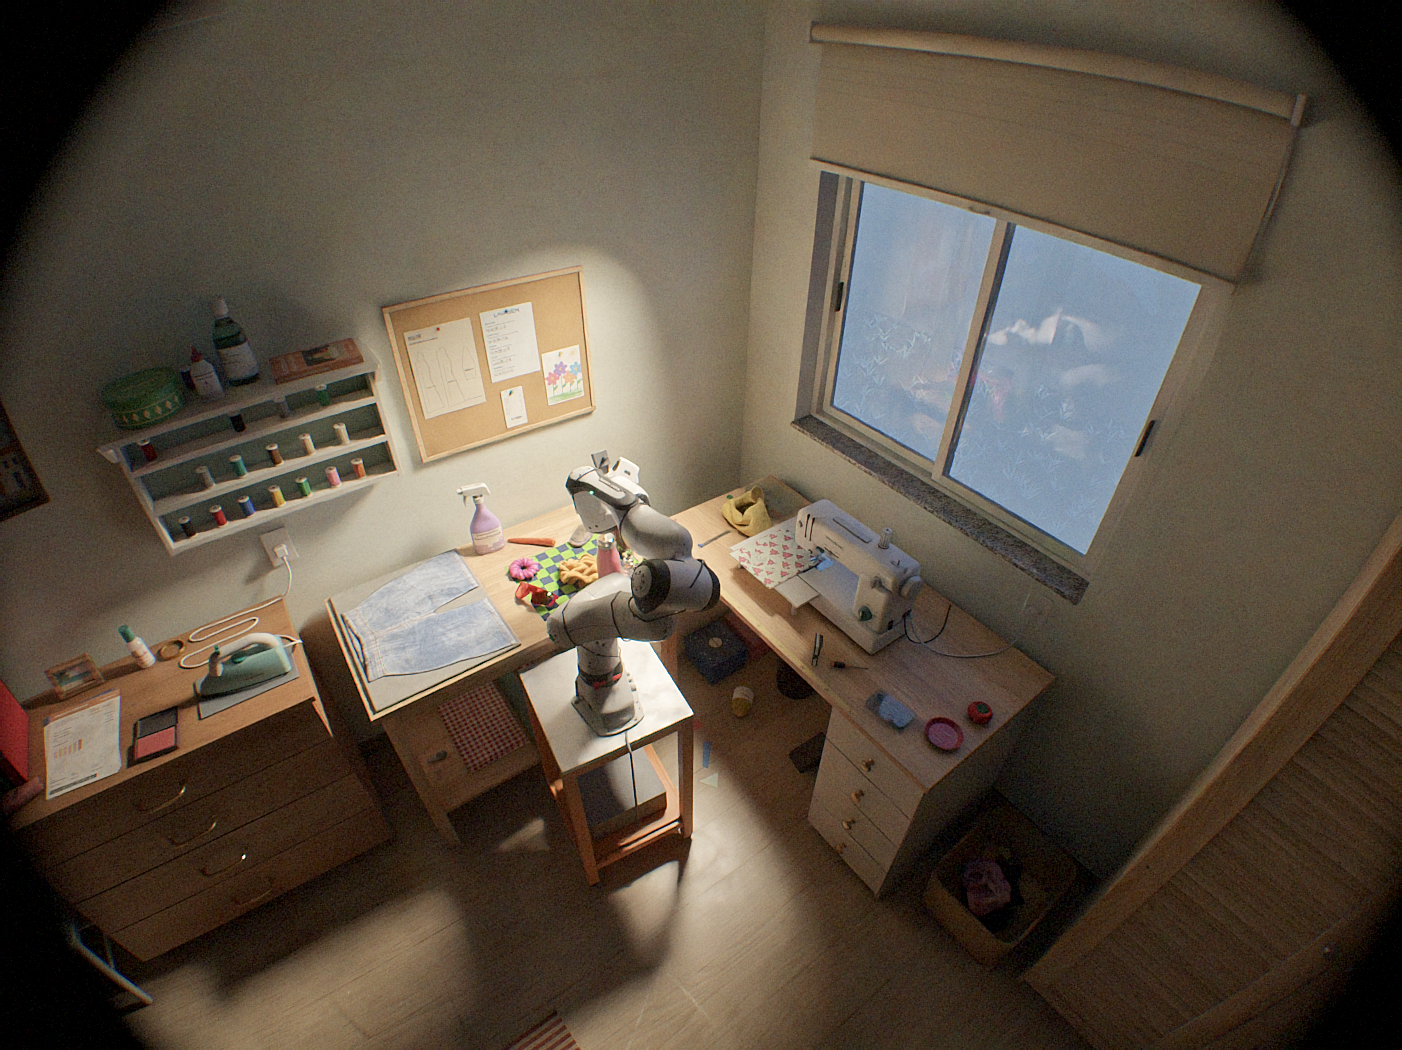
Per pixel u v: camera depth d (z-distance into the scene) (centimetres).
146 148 120.8
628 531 154.3
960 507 213.8
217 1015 172.3
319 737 174.0
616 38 170.5
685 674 286.2
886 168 178.9
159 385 135.5
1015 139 147.5
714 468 286.5
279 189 142.6
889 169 178.3
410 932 199.8
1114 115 128.5
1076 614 185.4
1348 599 106.5
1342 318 110.5
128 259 129.7
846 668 194.1
